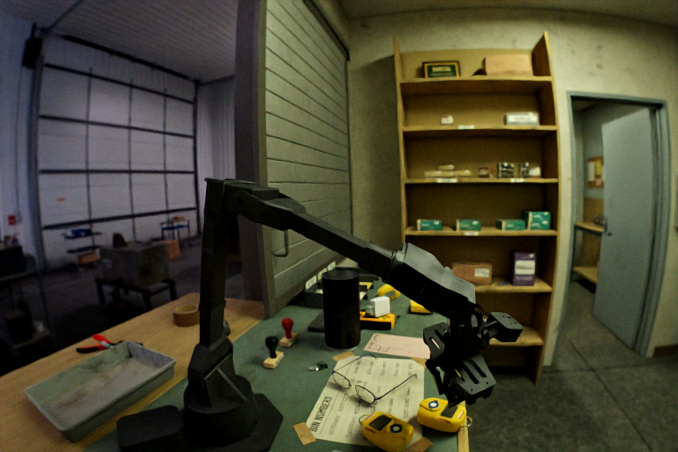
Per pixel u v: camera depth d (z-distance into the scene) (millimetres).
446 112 1939
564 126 1718
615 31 1465
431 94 1950
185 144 9224
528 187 1843
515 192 1874
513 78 1547
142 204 7640
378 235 2199
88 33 5094
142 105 7349
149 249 3220
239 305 1109
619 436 1070
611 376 1592
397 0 1757
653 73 1417
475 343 358
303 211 409
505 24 1726
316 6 1298
